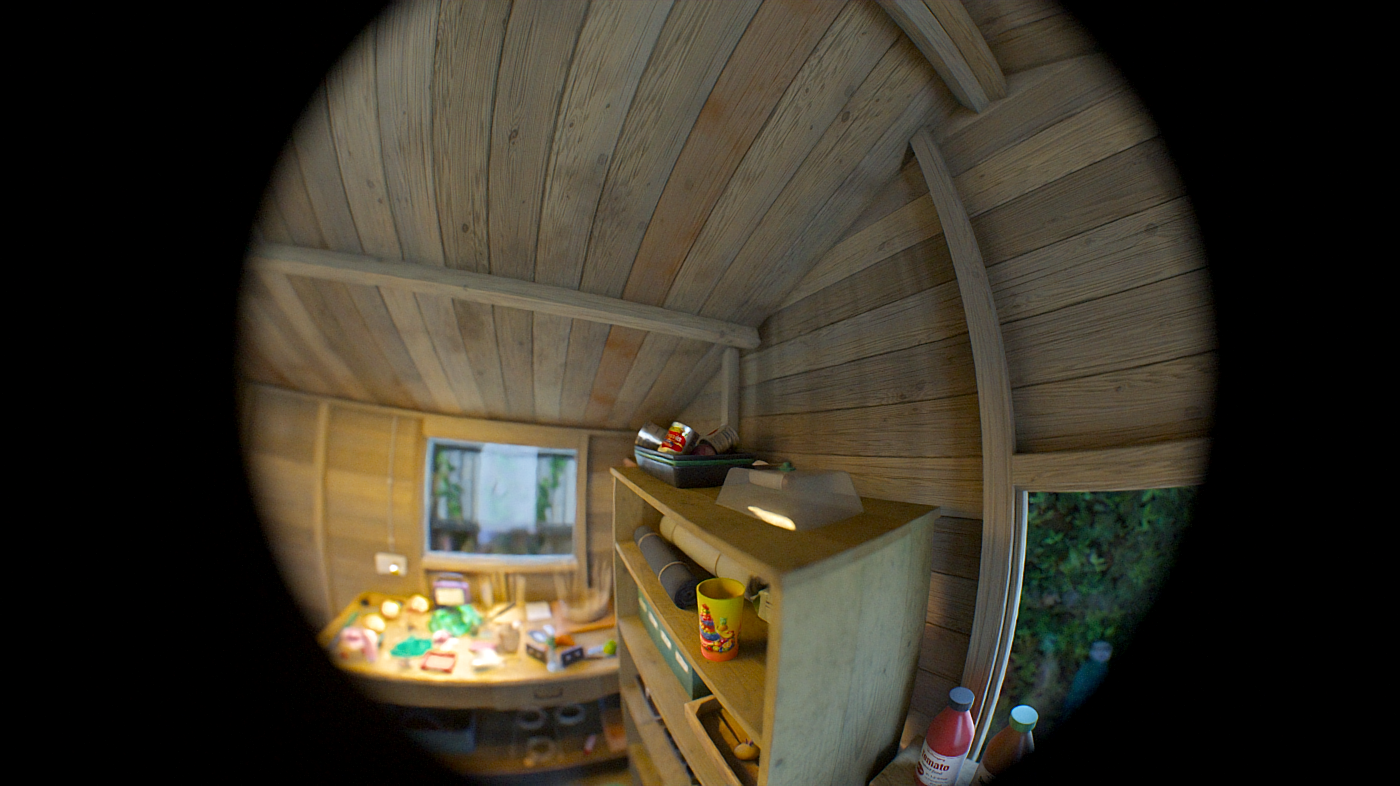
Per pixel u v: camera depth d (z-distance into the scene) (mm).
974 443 426
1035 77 299
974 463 419
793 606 254
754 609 546
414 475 1010
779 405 898
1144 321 212
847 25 336
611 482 1553
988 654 273
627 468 981
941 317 508
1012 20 233
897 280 601
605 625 1070
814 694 244
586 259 688
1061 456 278
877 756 275
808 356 820
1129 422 223
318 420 773
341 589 665
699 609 414
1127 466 199
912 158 567
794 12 320
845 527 373
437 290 572
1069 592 433
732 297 901
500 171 454
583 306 747
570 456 2133
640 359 1087
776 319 965
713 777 296
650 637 761
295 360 606
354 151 292
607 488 1535
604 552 1444
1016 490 336
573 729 827
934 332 519
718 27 335
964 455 438
